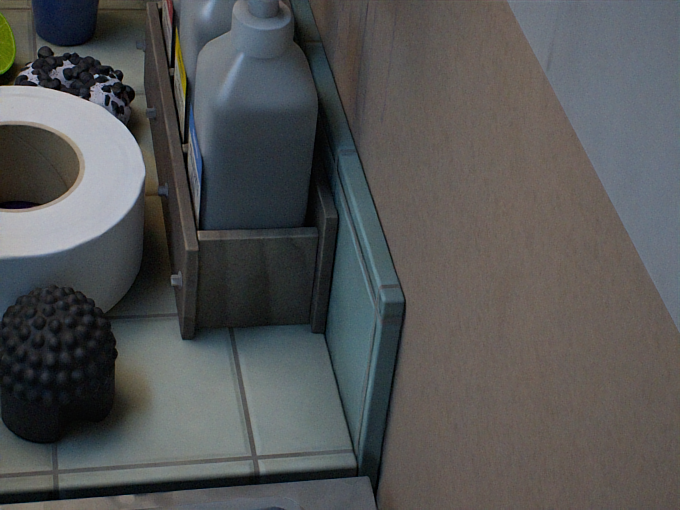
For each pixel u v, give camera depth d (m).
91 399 0.749
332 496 0.728
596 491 0.479
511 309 0.557
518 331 0.550
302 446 0.766
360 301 0.749
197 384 0.791
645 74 0.433
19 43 1.025
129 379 0.787
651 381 0.435
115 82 0.943
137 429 0.759
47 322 0.728
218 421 0.772
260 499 0.665
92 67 0.954
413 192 0.689
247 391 0.792
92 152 0.843
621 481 0.459
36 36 1.035
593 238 0.476
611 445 0.466
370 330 0.730
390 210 0.733
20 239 0.774
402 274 0.713
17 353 0.722
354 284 0.762
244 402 0.785
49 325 0.725
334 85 0.843
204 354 0.809
